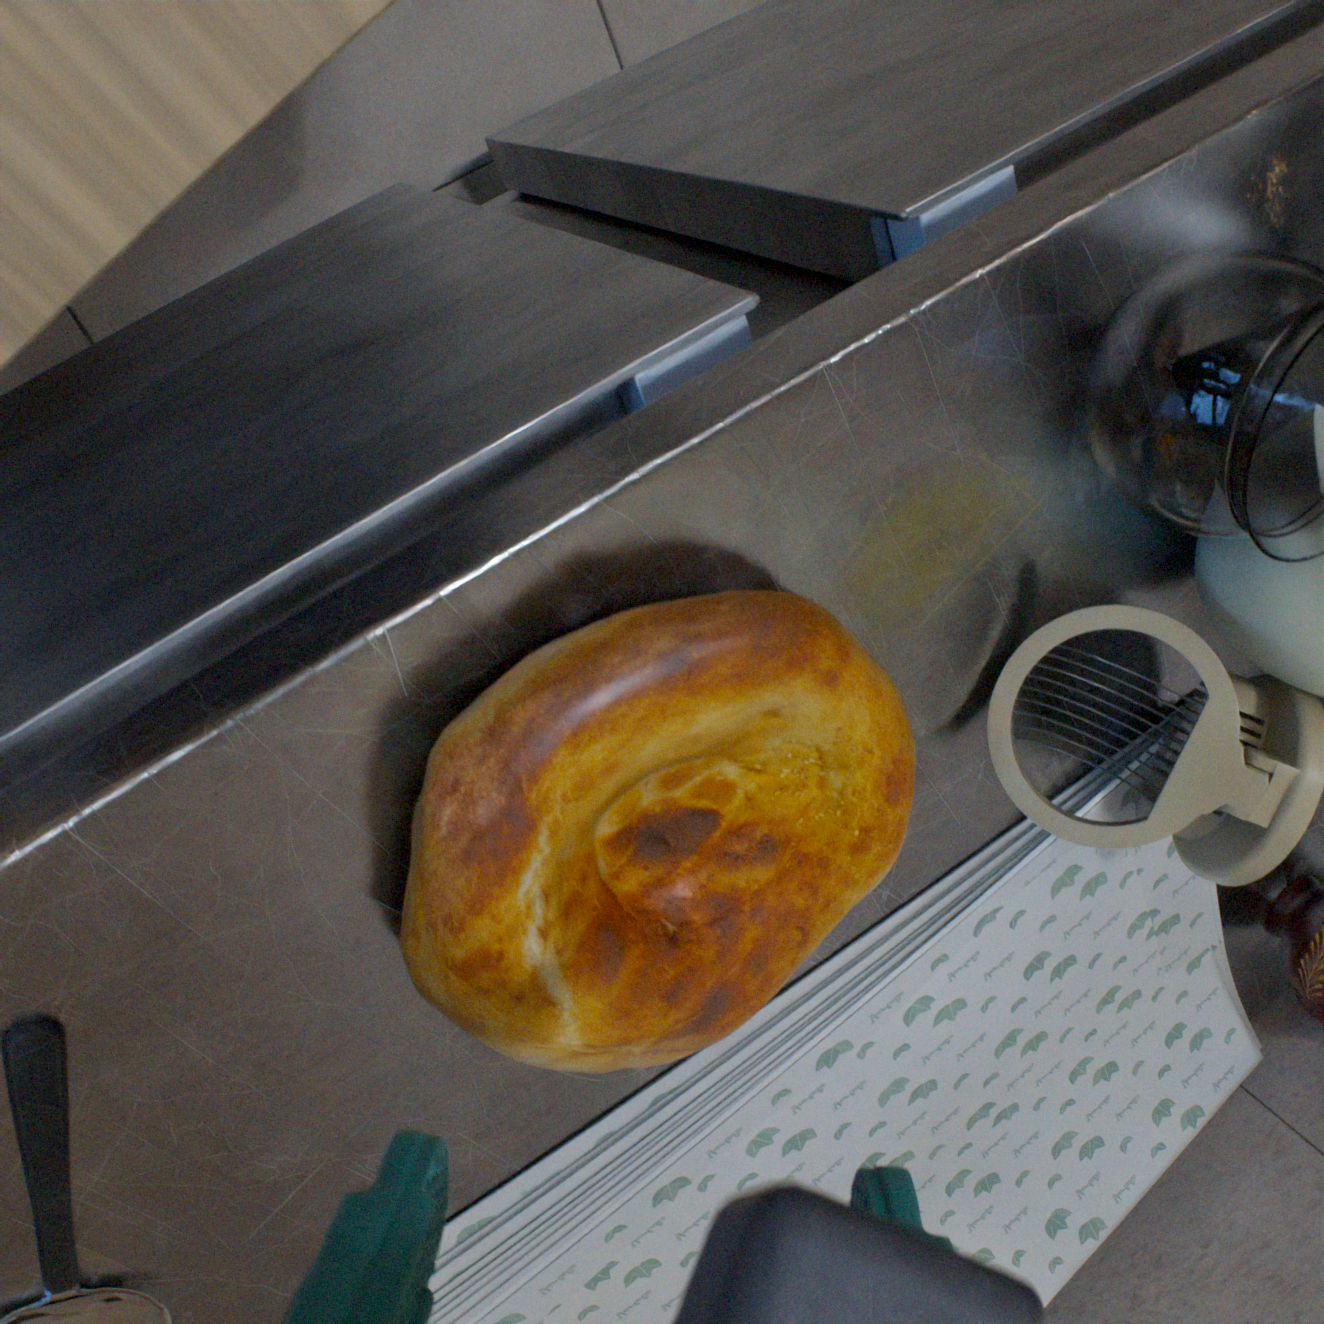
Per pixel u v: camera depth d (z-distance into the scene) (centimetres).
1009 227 44.7
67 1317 43.6
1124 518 53.2
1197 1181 80.7
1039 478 49.2
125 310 105.3
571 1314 58.2
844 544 45.6
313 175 108.0
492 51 110.7
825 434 42.7
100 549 57.3
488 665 40.2
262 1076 43.3
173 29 37.1
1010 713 52.8
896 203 56.4
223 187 104.7
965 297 43.0
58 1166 38.6
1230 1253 76.4
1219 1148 81.9
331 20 39.3
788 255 66.8
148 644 47.1
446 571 38.8
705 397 42.1
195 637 50.8
